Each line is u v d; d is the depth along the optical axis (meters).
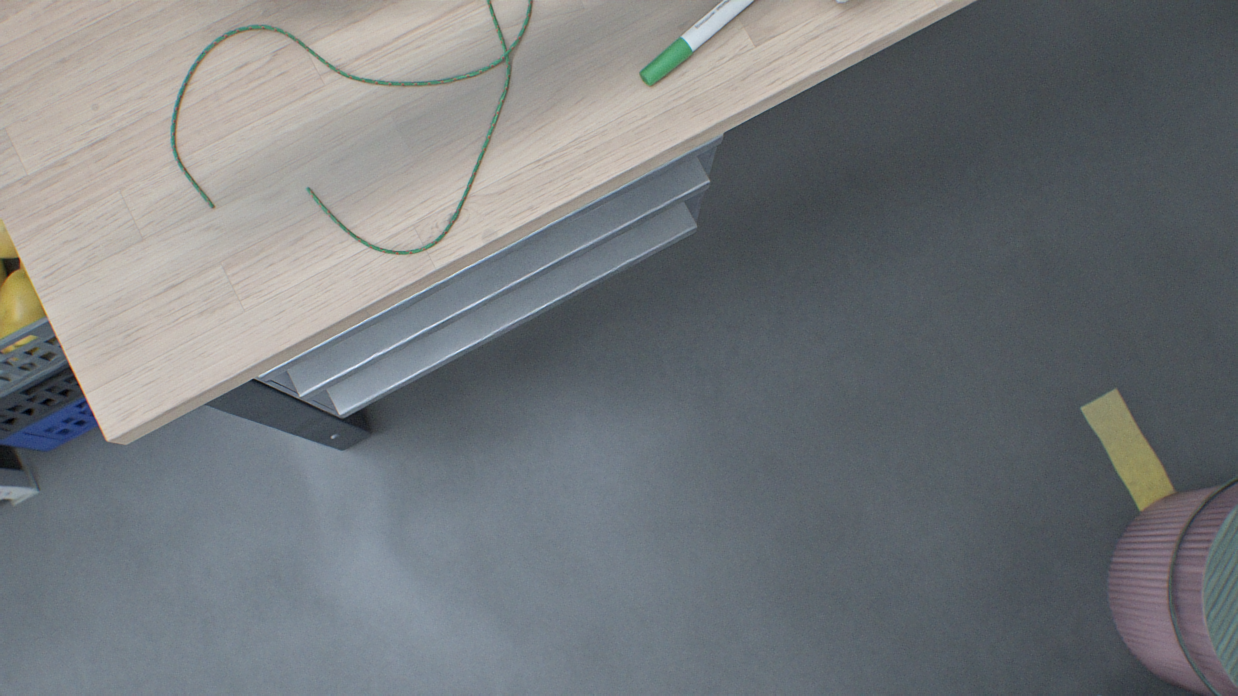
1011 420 1.877
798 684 1.825
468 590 1.841
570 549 1.849
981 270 1.907
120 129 1.042
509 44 1.053
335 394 1.390
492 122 1.041
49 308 1.022
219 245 1.030
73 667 1.824
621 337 1.891
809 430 1.874
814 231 1.914
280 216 1.033
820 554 1.850
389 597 1.839
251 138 1.042
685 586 1.843
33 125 1.043
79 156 1.039
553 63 1.051
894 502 1.860
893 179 1.925
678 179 1.238
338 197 1.035
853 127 1.936
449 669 1.825
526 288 1.406
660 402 1.878
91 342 1.019
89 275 1.026
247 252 1.029
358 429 1.760
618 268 1.411
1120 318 1.898
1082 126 1.938
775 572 1.846
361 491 1.859
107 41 1.052
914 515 1.858
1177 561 1.620
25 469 1.857
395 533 1.851
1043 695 1.824
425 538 1.850
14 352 1.441
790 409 1.878
